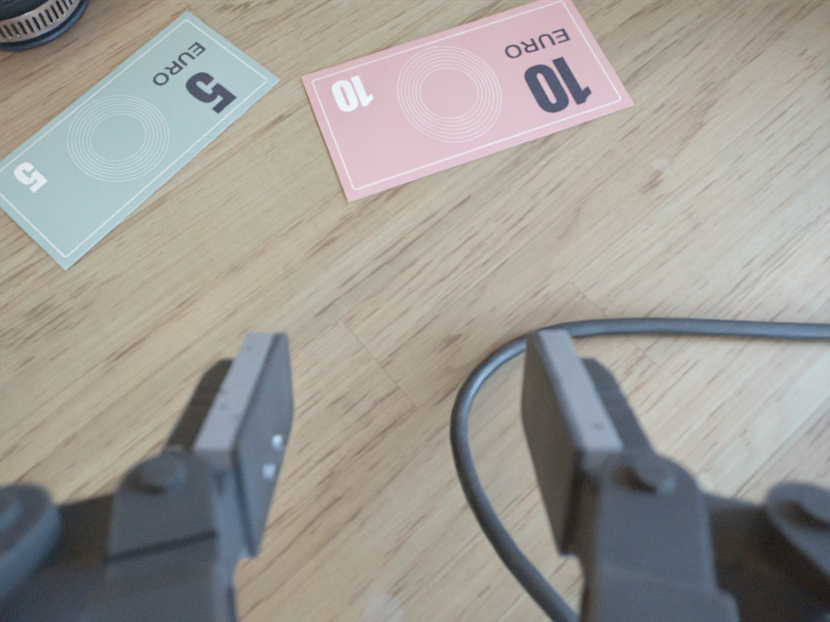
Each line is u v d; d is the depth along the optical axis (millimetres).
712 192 242
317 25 279
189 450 92
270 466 101
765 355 219
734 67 261
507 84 262
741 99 256
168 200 251
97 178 255
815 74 258
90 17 286
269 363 106
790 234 234
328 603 197
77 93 271
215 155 257
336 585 199
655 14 273
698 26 269
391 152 253
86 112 267
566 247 236
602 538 70
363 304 232
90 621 56
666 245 235
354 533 204
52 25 277
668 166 246
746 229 236
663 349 221
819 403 212
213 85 269
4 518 72
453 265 236
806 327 215
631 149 250
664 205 240
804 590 71
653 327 218
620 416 99
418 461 211
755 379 216
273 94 267
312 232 243
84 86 272
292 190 250
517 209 243
